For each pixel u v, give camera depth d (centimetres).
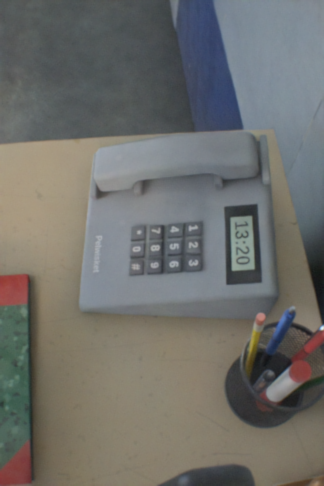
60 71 174.7
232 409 56.7
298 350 55.9
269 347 53.5
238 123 117.0
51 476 53.1
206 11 137.7
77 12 187.3
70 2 189.4
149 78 175.8
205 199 61.7
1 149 69.4
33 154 69.4
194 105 164.6
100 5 189.6
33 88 170.9
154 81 175.4
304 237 84.2
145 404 57.0
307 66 77.0
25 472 51.2
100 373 58.1
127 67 177.3
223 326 61.3
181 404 57.2
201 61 149.2
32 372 57.5
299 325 51.6
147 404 57.0
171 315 60.5
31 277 62.2
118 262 60.5
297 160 84.5
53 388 57.0
